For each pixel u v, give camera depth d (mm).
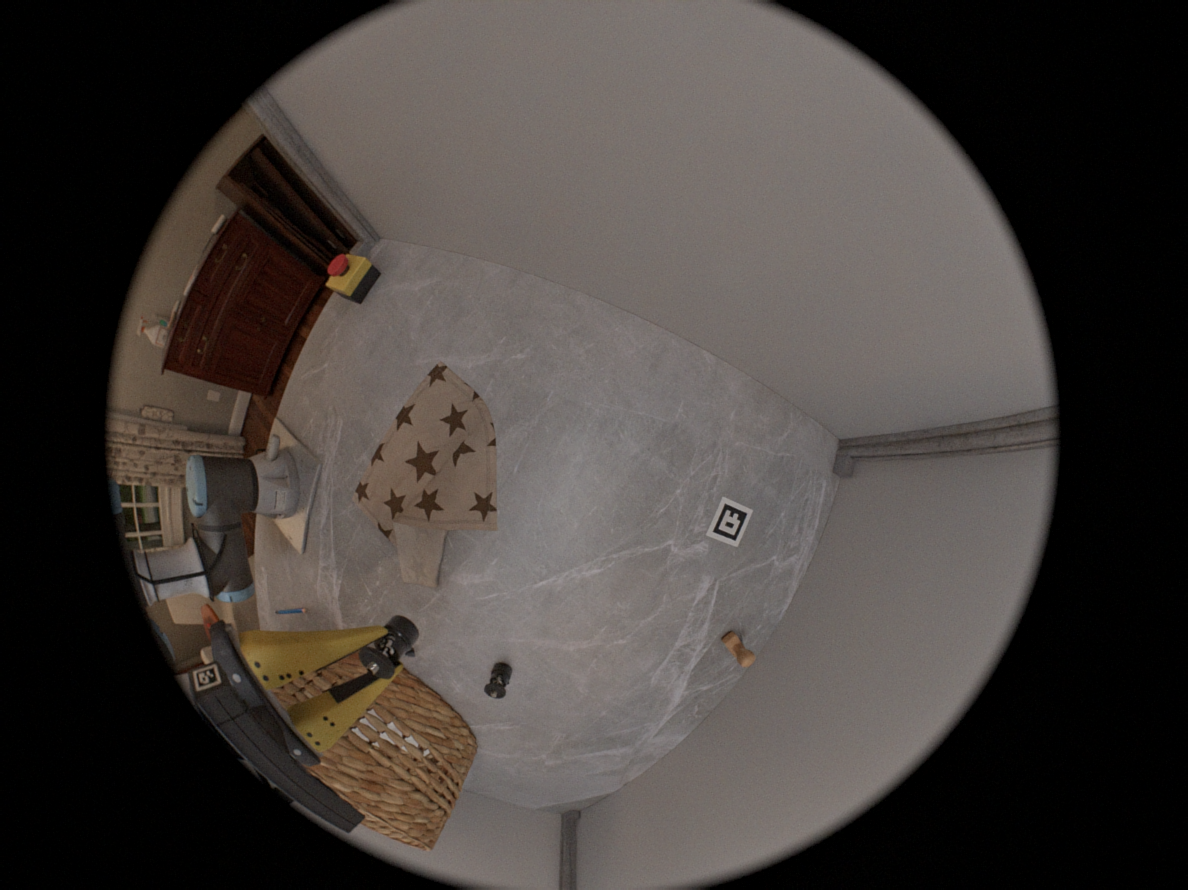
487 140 147
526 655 311
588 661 312
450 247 356
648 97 83
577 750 287
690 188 146
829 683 162
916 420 183
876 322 143
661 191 160
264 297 753
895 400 193
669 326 348
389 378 346
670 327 349
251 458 241
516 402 346
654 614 321
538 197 212
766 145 82
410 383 346
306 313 1165
